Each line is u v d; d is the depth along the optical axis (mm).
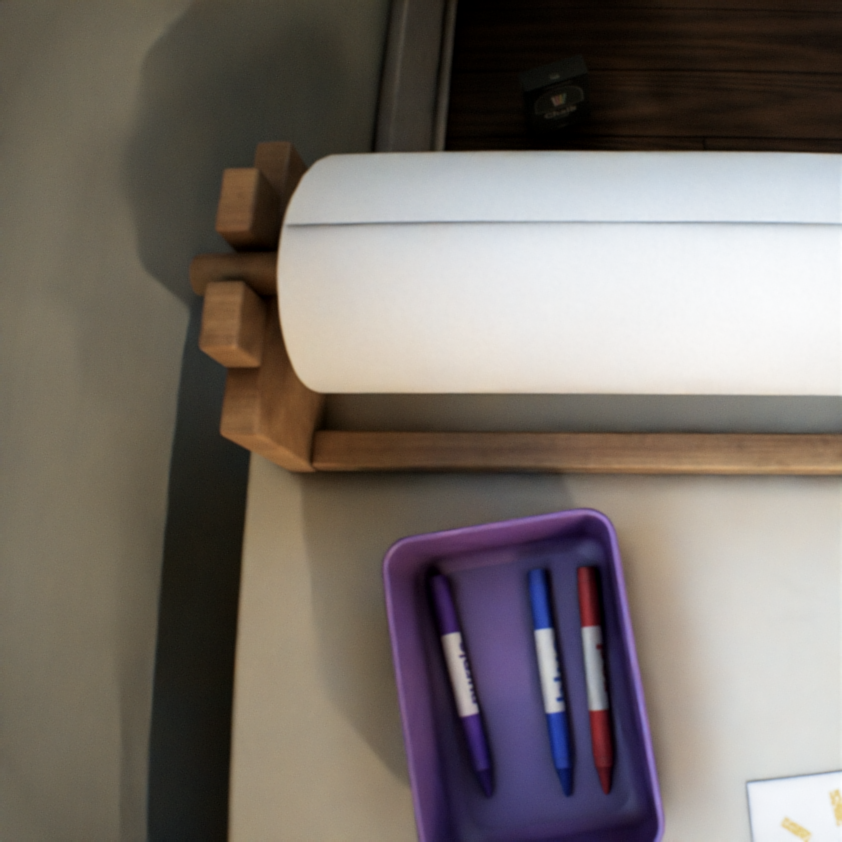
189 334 485
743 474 409
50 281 356
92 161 383
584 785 376
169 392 464
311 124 664
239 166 542
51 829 346
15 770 326
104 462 401
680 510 406
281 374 361
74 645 373
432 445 396
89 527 388
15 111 325
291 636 393
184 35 460
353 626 395
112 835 393
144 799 425
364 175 325
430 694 379
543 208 313
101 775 388
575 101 960
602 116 1005
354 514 405
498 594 394
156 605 448
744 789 380
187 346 483
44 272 352
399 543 358
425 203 314
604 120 1003
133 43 410
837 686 389
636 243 310
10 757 324
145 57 422
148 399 442
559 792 376
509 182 321
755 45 1025
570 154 348
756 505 406
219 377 524
